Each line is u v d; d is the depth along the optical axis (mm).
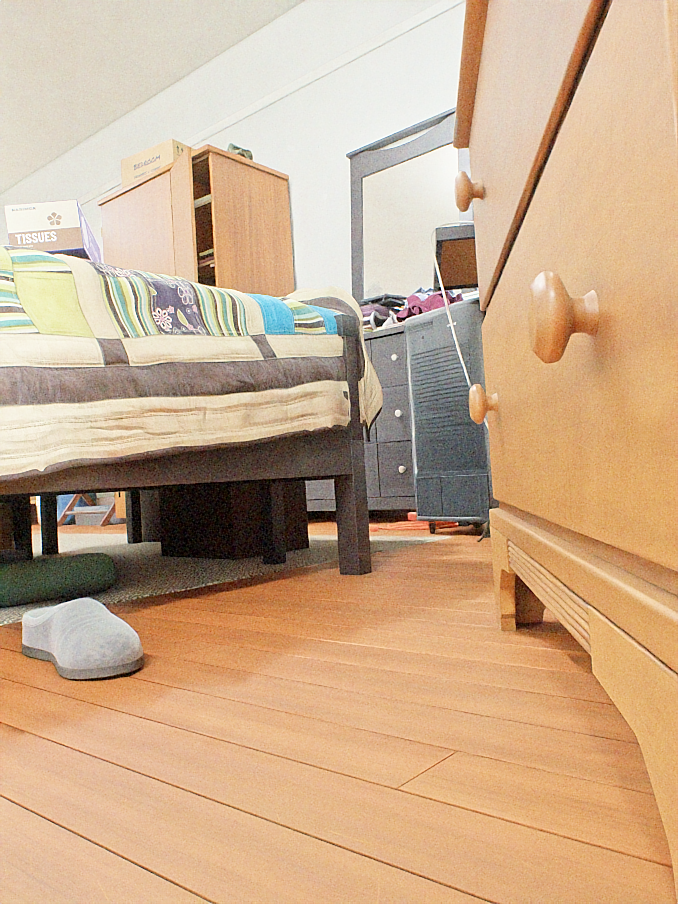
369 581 1535
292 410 1473
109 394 1150
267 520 1913
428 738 615
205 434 1306
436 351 2457
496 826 458
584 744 581
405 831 459
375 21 3835
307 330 1582
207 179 4088
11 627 1254
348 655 915
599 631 406
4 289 1084
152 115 5089
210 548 2150
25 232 1236
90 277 1196
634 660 338
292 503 2258
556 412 517
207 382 1308
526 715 657
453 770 547
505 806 484
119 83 4887
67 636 905
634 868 402
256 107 4399
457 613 1138
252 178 4001
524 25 544
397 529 2774
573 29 396
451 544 2186
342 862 427
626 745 574
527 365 638
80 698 798
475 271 2168
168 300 1308
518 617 1036
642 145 295
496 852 427
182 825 485
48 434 1068
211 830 476
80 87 4907
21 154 5819
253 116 4437
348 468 1629
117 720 714
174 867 433
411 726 647
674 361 275
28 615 1044
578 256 419
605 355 374
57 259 1176
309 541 2530
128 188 4204
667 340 281
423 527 2766
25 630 1019
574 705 676
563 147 439
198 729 674
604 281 366
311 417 1513
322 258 4089
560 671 788
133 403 1178
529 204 627
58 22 4215
